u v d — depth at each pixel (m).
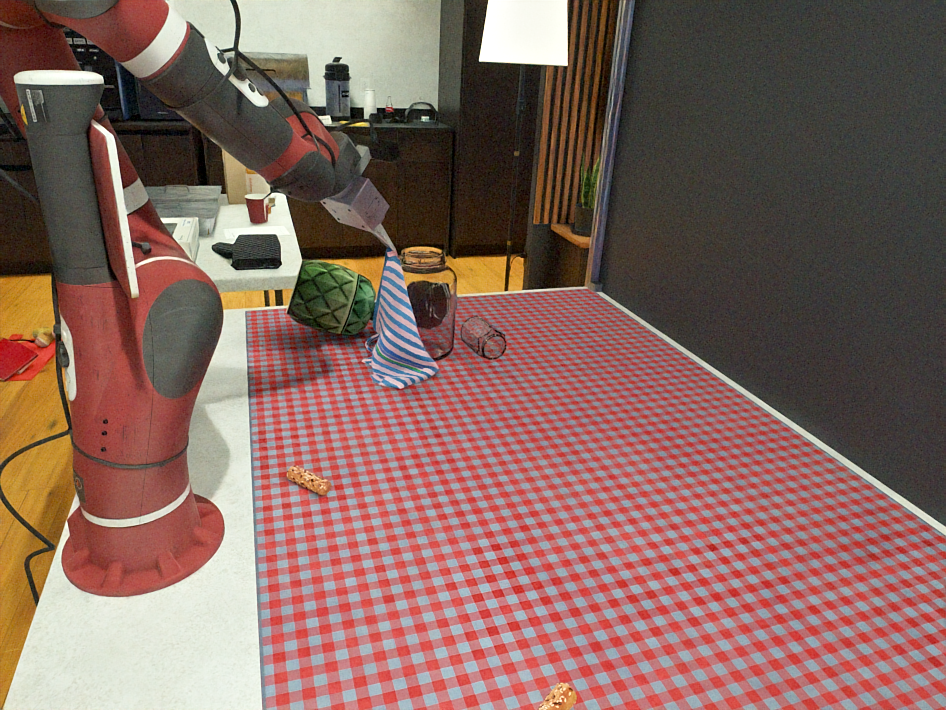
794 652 0.777
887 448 1.100
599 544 0.942
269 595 0.825
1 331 3.205
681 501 1.044
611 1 3.077
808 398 1.257
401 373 1.403
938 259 0.988
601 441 1.200
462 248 4.760
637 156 1.743
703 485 1.086
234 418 1.216
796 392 1.285
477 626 0.795
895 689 0.732
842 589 0.876
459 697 0.704
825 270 1.194
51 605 0.791
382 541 0.928
